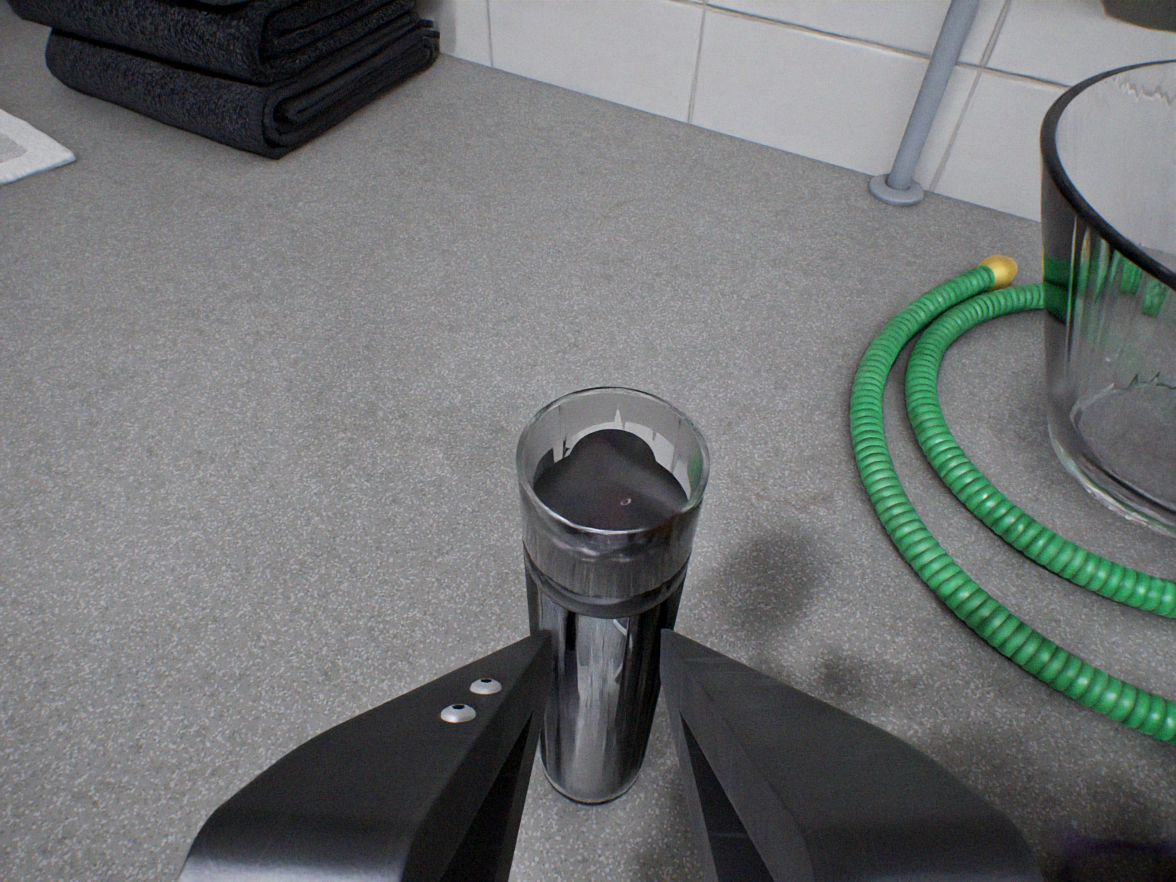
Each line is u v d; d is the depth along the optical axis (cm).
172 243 49.2
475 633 31.6
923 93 50.0
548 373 42.1
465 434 38.9
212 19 50.7
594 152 58.6
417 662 30.7
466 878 10.1
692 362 43.0
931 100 50.0
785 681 30.6
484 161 57.3
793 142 59.8
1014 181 53.7
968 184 55.3
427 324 44.6
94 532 34.4
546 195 54.3
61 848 26.0
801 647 31.6
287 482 36.6
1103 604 33.3
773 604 32.9
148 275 47.0
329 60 57.3
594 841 26.5
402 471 37.2
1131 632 32.5
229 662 30.5
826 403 41.1
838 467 38.1
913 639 32.0
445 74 67.0
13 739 28.3
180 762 27.9
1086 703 29.5
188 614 31.9
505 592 32.9
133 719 28.9
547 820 26.9
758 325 45.3
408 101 63.4
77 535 34.3
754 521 35.8
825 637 31.9
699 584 33.4
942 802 7.1
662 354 43.4
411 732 8.9
